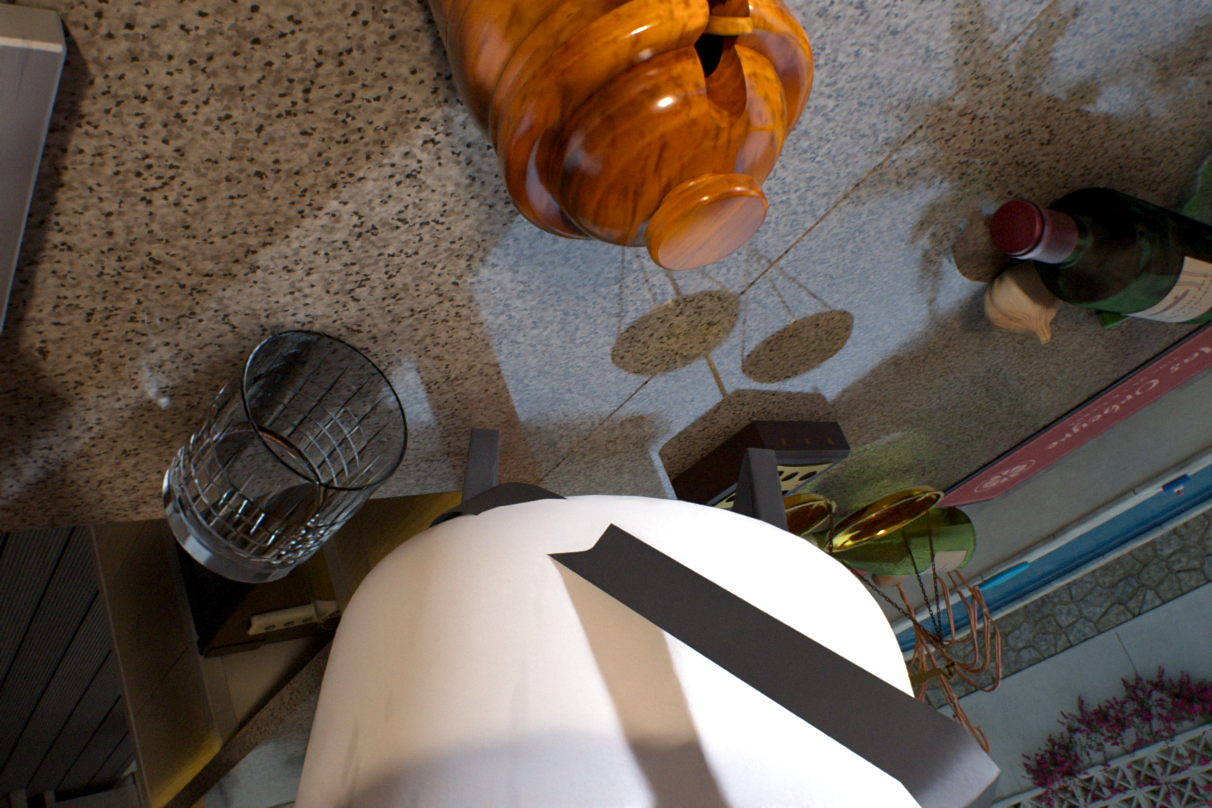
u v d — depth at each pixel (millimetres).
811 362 782
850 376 843
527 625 113
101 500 563
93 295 414
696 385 737
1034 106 564
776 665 101
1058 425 1281
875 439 1036
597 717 104
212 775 1322
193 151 368
